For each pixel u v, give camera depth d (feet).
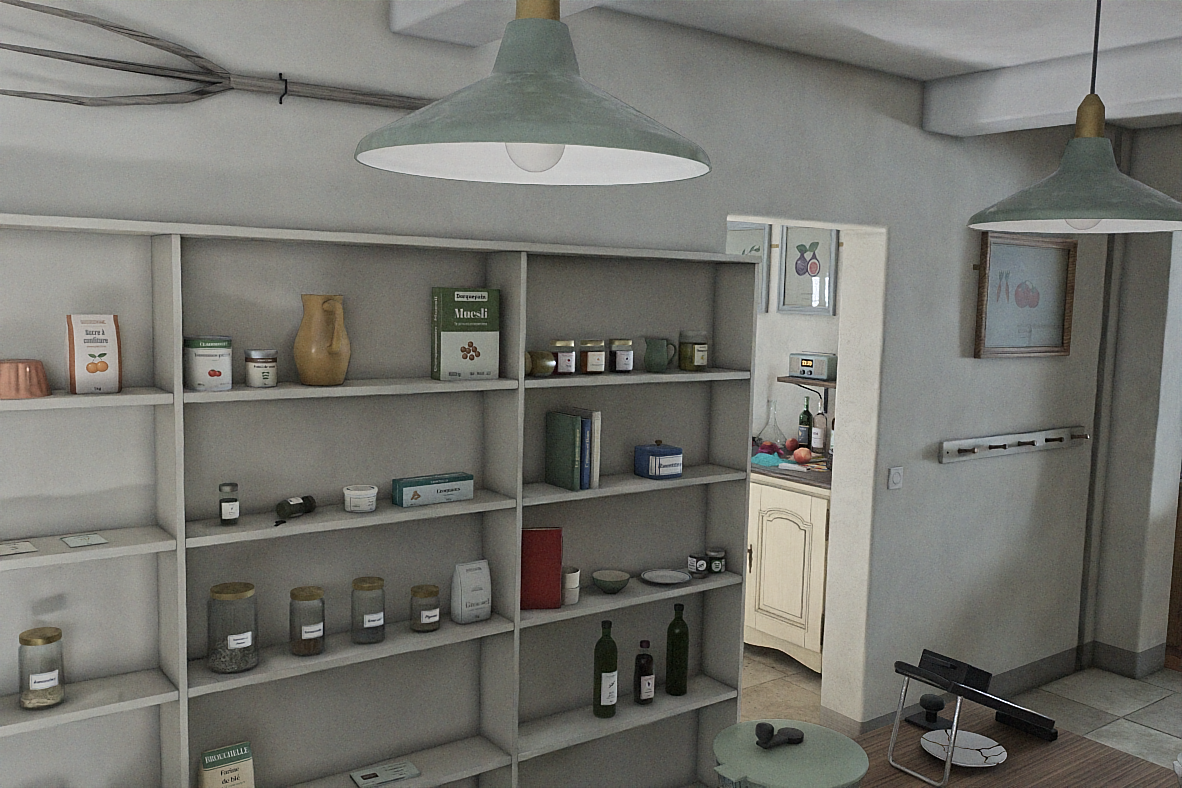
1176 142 15.354
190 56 7.496
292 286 8.222
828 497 15.345
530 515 9.818
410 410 8.952
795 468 16.241
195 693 7.481
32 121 7.031
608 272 10.090
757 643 16.678
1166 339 15.677
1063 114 11.455
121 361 7.150
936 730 6.816
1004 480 14.655
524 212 9.448
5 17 6.878
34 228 6.848
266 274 8.088
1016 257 14.215
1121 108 11.013
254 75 7.884
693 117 10.546
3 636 7.232
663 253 9.652
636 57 10.038
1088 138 5.209
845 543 13.318
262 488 8.236
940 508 13.793
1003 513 14.723
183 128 7.616
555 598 9.505
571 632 10.252
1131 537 16.131
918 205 12.880
